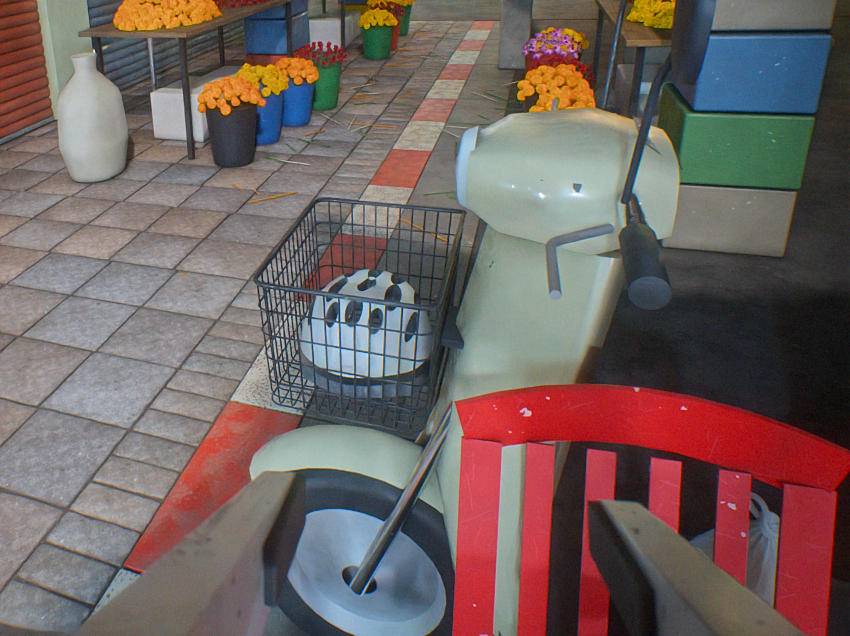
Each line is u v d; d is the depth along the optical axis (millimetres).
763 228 2604
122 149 3944
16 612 1470
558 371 835
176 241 3122
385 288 1086
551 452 752
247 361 2252
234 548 102
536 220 835
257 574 109
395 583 1225
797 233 2791
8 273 2938
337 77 4946
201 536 107
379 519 1183
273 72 4258
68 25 5213
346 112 4914
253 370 2191
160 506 1718
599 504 128
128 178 3941
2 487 1809
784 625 81
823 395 1913
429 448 1074
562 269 857
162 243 3112
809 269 2530
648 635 99
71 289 2773
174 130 4534
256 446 1876
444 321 1063
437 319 915
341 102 5173
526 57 4478
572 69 3705
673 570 97
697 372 2039
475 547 774
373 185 3581
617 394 725
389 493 1157
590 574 746
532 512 759
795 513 682
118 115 3874
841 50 5624
